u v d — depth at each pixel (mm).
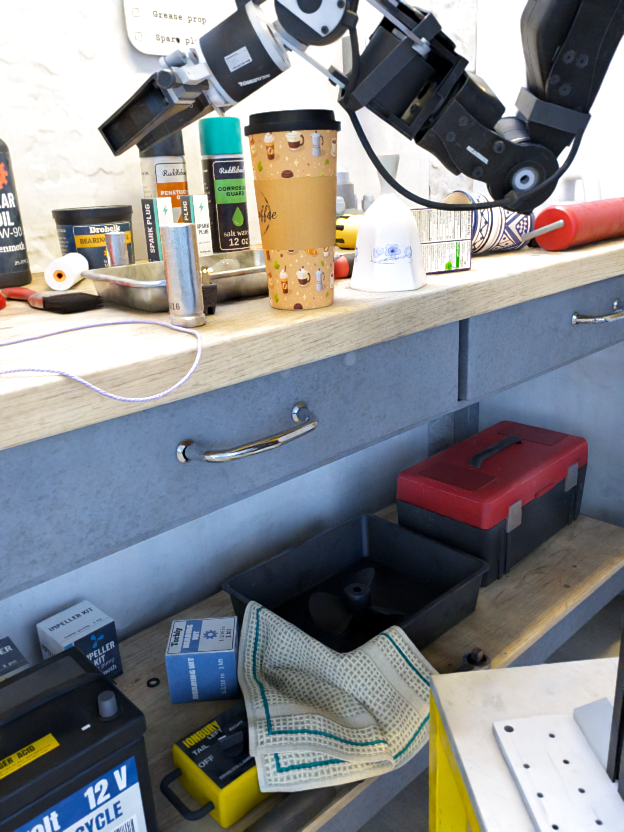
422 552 1282
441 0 1466
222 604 1266
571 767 597
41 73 959
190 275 554
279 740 860
